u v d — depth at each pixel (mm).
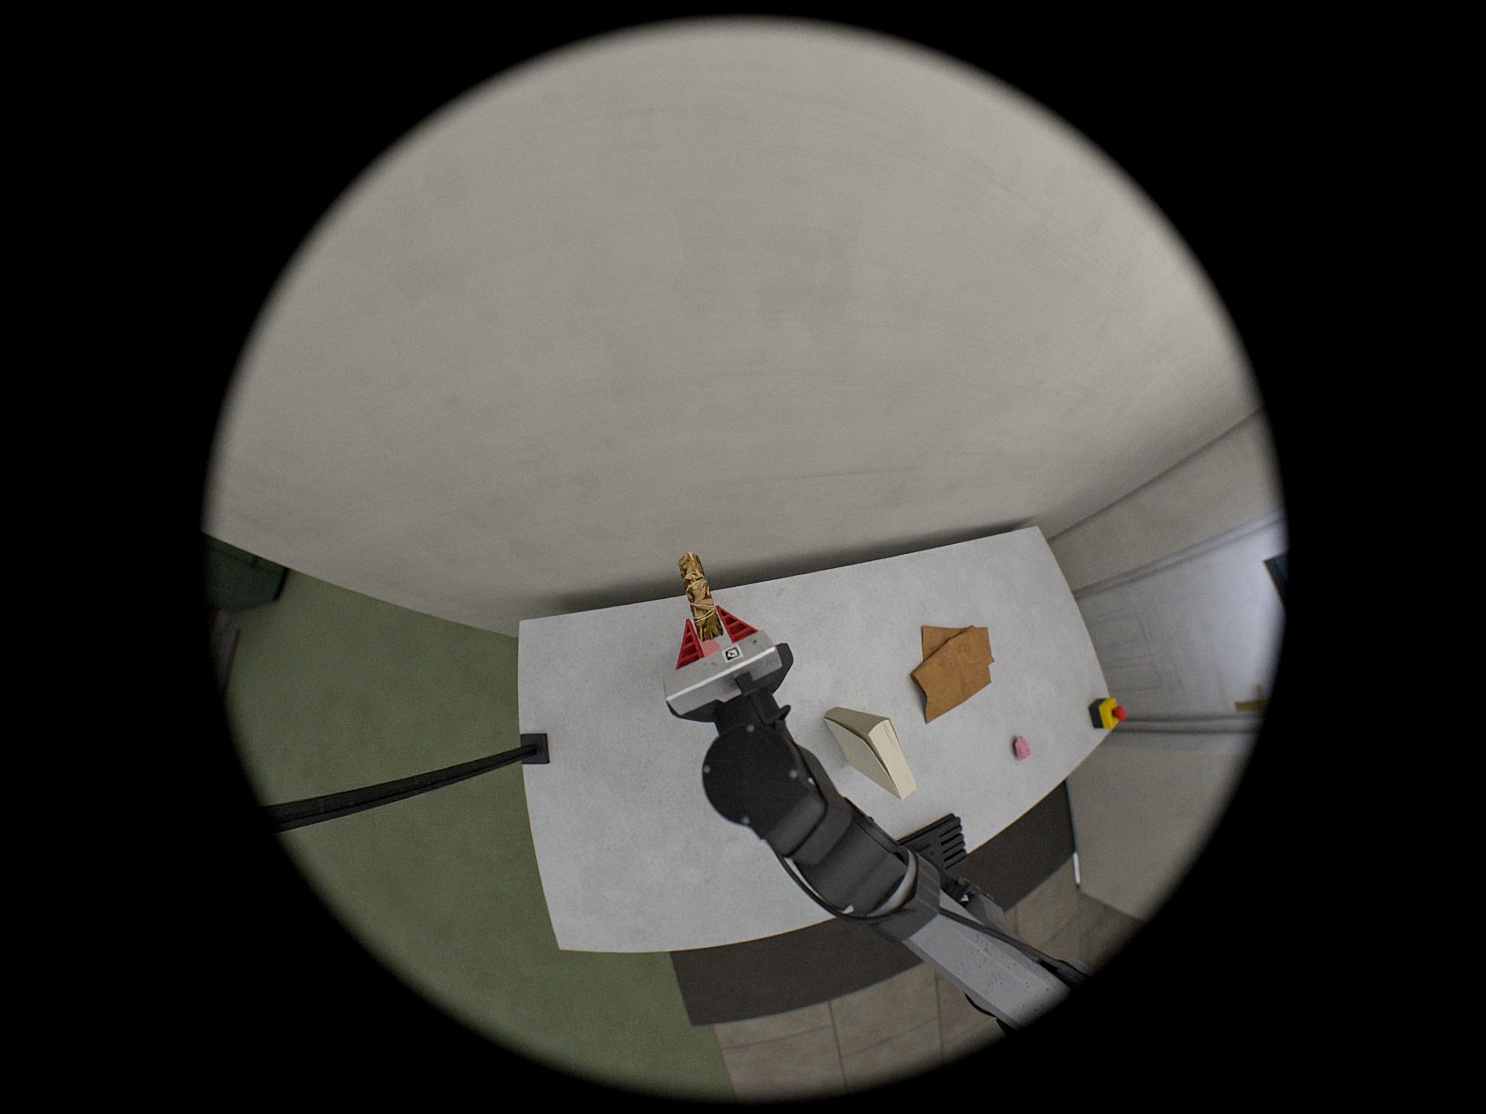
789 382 211
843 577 579
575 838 343
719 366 188
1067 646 519
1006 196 70
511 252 84
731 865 346
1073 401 234
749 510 395
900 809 387
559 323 129
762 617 537
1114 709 385
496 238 74
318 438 104
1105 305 113
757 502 379
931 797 393
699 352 174
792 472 330
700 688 182
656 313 142
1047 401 237
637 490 306
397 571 316
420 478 191
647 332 152
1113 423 272
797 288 139
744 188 84
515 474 233
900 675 496
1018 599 573
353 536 212
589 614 521
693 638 289
